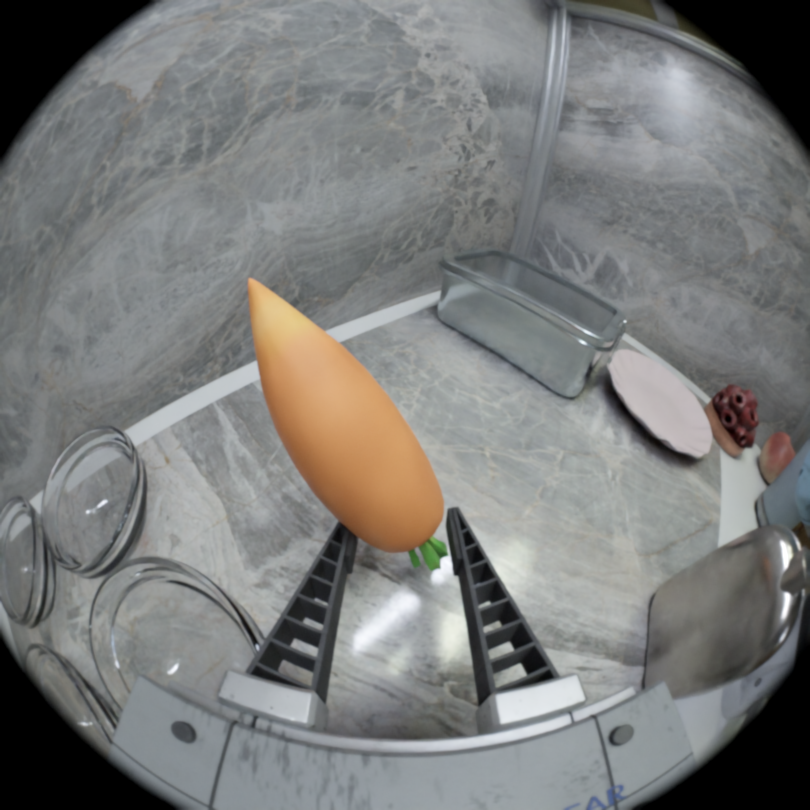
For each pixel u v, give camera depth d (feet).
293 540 0.493
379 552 0.501
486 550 0.519
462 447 0.696
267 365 0.277
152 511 0.457
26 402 0.274
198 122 0.324
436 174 0.895
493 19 0.411
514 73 0.701
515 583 0.470
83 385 0.433
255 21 0.171
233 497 0.531
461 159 0.915
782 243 0.363
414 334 1.019
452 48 0.502
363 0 0.231
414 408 0.770
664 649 0.268
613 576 0.467
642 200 0.936
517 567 0.494
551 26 0.467
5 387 0.195
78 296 0.337
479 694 0.176
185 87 0.229
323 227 0.756
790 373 0.556
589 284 1.397
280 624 0.216
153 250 0.447
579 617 0.409
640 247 1.078
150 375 0.598
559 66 0.675
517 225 1.447
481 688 0.176
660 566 0.467
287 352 0.272
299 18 0.222
